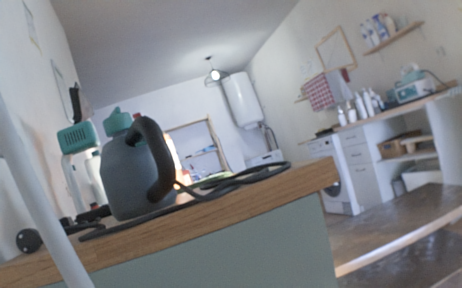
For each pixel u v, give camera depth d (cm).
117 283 39.0
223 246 39.4
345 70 313.4
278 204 39.7
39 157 90.6
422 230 101.7
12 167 31.1
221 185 40.9
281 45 449.9
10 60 86.3
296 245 39.6
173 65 488.0
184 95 597.1
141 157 52.2
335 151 303.2
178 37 387.0
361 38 276.1
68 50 269.6
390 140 252.2
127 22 309.8
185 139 595.0
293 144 533.1
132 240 39.2
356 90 320.2
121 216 53.5
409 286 112.3
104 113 592.9
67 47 268.4
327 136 309.9
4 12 90.3
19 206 64.3
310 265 39.6
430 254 125.7
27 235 46.8
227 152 596.1
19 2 116.3
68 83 205.2
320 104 336.4
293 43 415.1
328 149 316.4
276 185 39.8
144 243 39.2
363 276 145.7
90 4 254.6
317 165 40.0
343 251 121.8
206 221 39.5
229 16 361.8
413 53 212.3
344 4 277.0
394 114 207.7
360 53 288.1
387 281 127.7
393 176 252.8
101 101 551.7
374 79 282.1
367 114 252.5
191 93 597.5
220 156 595.6
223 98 663.4
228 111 662.9
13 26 98.4
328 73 329.0
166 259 39.2
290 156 559.9
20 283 38.7
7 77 79.9
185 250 39.3
